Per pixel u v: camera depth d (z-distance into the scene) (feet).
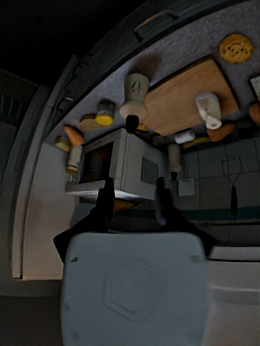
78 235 0.341
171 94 1.314
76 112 1.842
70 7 2.127
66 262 0.293
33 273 2.143
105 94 1.507
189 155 2.602
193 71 1.009
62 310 0.209
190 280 0.251
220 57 0.861
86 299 0.228
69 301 0.224
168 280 0.255
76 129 2.260
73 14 2.338
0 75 3.940
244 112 1.375
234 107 1.270
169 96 1.344
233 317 0.652
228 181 1.983
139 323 0.189
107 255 0.303
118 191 1.874
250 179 1.735
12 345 1.040
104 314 0.205
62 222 2.813
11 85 4.582
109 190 0.504
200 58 0.931
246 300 0.664
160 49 0.934
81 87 2.007
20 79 4.360
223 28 0.617
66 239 0.400
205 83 1.096
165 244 0.318
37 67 3.948
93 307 0.216
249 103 1.222
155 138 2.132
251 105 1.190
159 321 0.190
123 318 0.198
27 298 3.128
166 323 0.185
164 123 1.788
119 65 1.169
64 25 2.622
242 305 0.660
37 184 2.586
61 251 0.371
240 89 1.099
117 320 0.195
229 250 0.957
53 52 3.458
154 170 2.392
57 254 2.588
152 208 2.863
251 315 0.555
